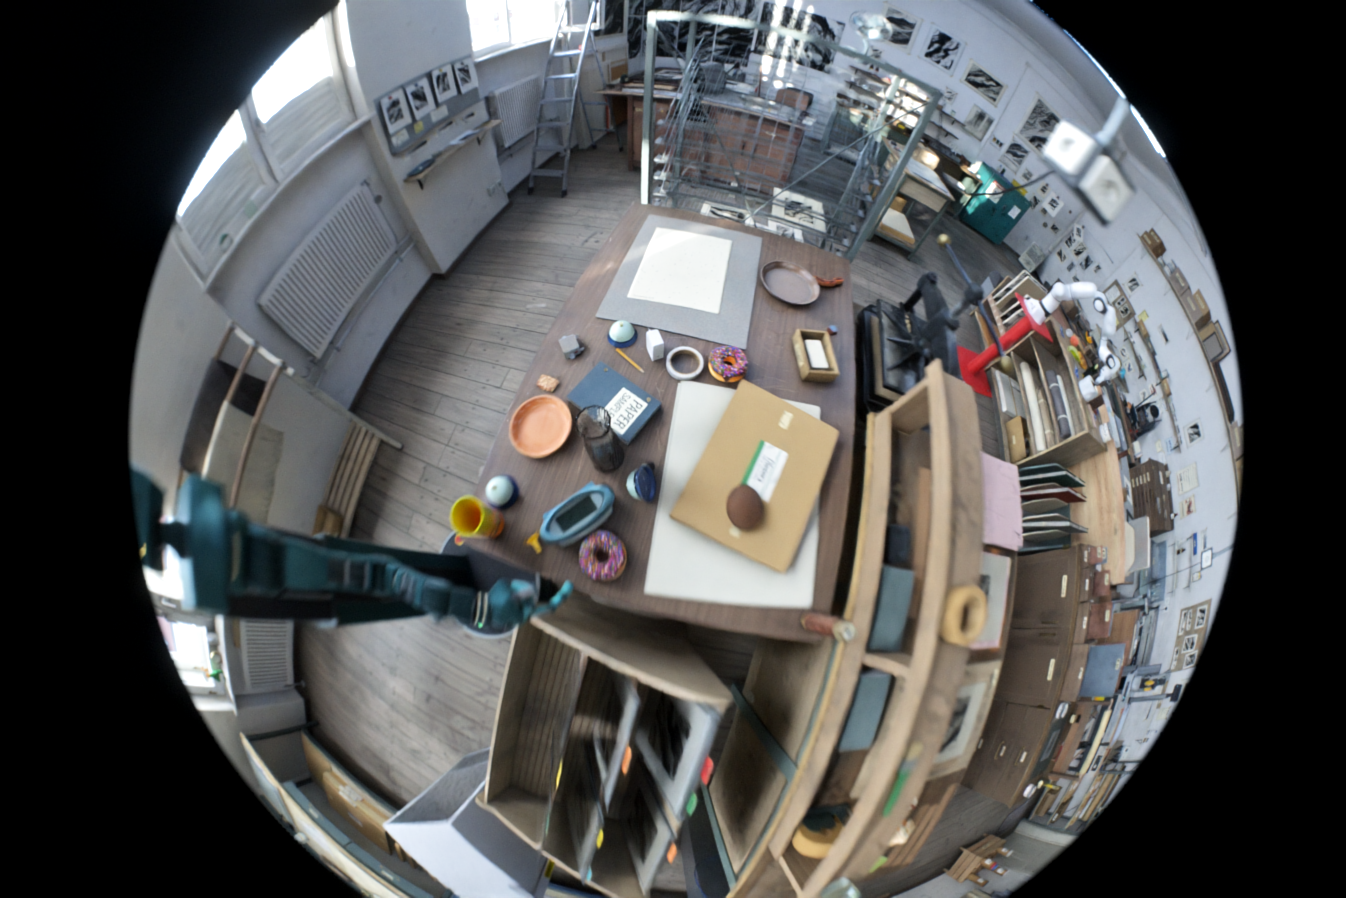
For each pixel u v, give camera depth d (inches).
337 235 38.23
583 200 98.20
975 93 64.81
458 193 69.34
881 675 23.57
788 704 32.89
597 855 17.77
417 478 61.49
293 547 11.36
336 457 56.67
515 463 30.12
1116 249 55.82
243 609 6.41
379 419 64.89
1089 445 46.21
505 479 28.32
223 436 16.78
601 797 20.39
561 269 84.78
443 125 48.08
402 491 60.00
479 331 75.75
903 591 26.48
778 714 33.85
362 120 24.30
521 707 31.28
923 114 21.43
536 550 27.62
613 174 106.28
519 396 32.51
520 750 29.34
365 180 37.84
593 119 108.92
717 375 34.04
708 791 39.53
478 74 47.35
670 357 34.64
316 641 41.23
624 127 128.36
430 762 37.67
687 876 25.34
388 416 65.45
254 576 6.93
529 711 31.94
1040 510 64.36
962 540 20.25
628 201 98.99
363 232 45.56
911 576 27.03
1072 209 80.88
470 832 15.67
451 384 70.03
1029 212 109.56
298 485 43.89
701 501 29.23
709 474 30.12
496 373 71.97
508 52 46.20
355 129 24.74
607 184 103.00
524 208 95.64
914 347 41.72
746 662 55.89
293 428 41.05
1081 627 29.45
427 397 68.26
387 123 31.44
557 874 28.52
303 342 39.99
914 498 32.49
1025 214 113.03
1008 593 28.39
